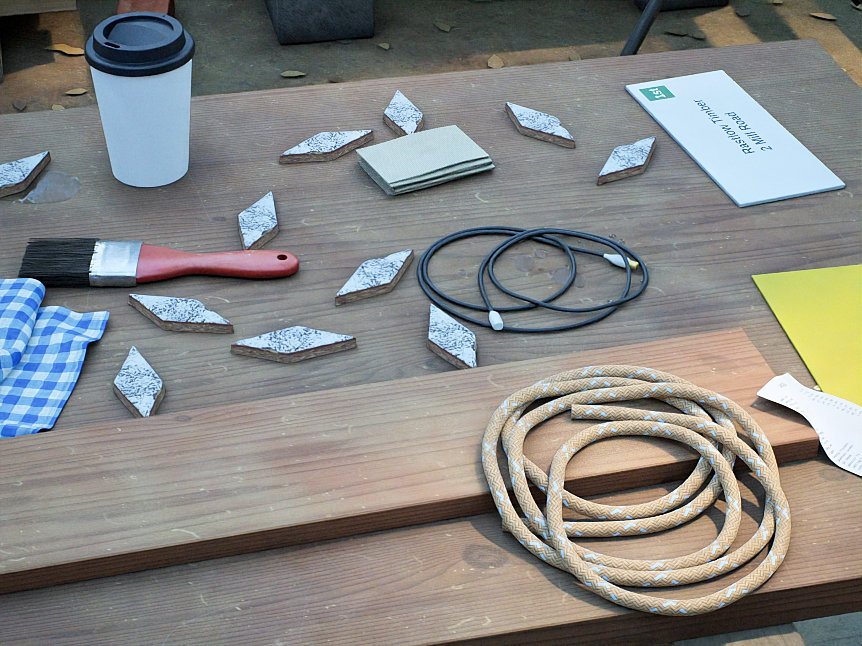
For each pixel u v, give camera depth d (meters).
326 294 1.445
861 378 1.357
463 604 1.155
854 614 2.256
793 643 1.177
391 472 1.233
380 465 1.239
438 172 1.582
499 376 1.325
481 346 1.389
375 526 1.208
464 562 1.187
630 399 1.297
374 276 1.451
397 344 1.390
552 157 1.633
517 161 1.626
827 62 1.797
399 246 1.506
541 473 1.219
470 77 1.761
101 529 1.181
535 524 1.196
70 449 1.249
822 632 2.229
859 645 2.211
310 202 1.563
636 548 1.200
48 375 1.349
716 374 1.331
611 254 1.500
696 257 1.497
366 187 1.585
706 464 1.237
